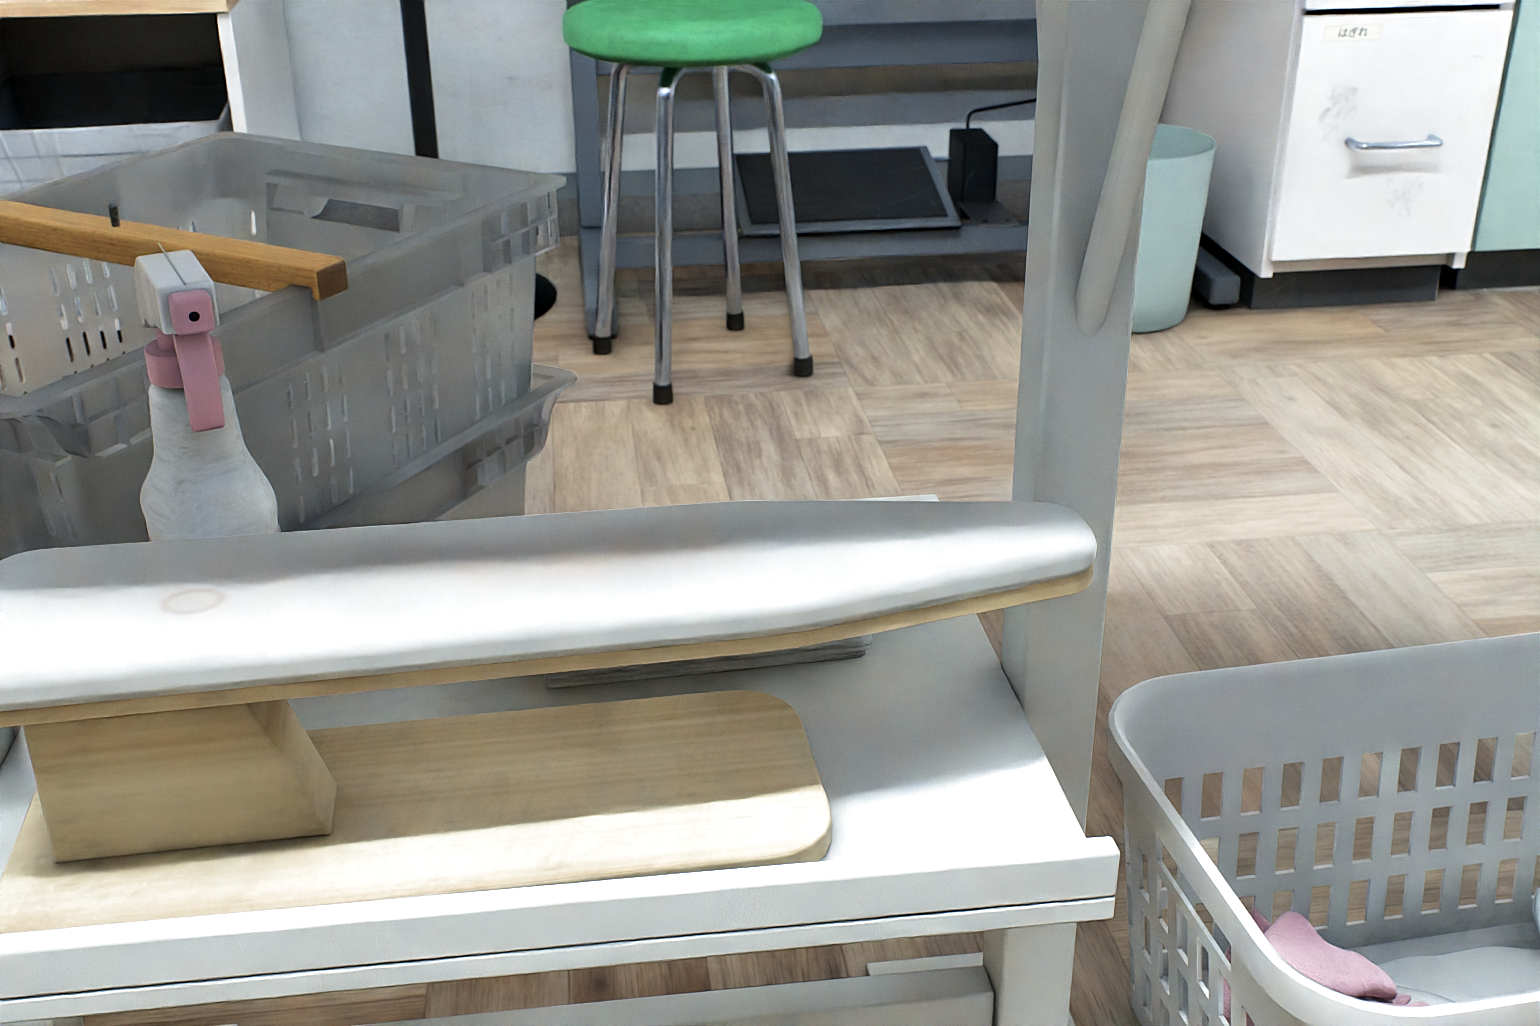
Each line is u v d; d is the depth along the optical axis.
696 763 0.742
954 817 0.728
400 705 0.812
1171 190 2.095
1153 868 0.945
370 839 0.694
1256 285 2.255
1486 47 2.094
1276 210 2.159
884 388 2.020
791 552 0.687
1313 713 1.030
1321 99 2.095
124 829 0.678
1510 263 2.335
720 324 2.231
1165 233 2.123
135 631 0.631
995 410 1.955
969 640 0.865
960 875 0.663
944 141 2.621
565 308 2.293
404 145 2.514
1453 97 2.117
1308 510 1.710
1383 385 2.020
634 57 1.802
